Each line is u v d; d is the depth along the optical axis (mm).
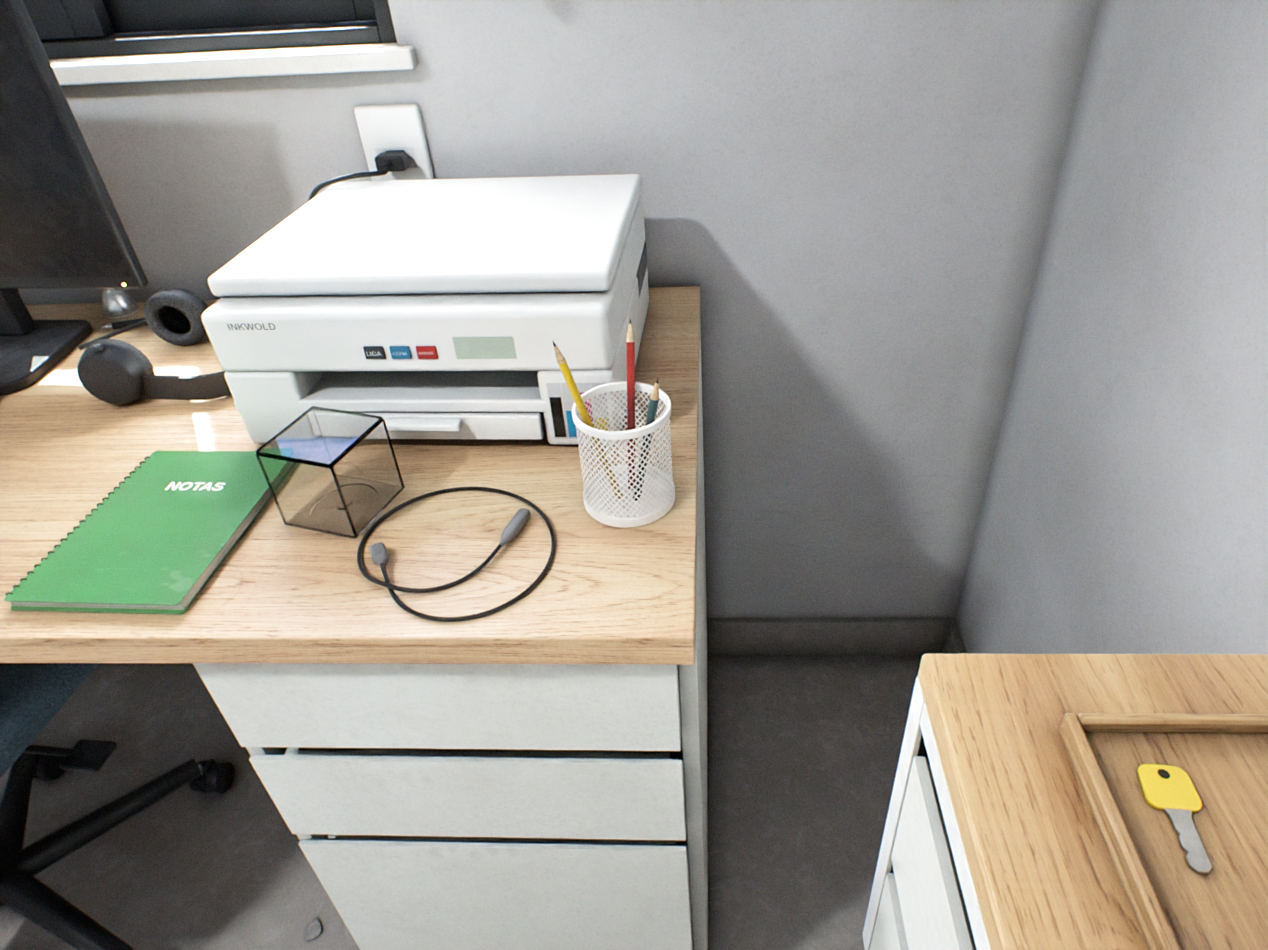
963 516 1335
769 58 946
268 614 633
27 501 771
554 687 663
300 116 1009
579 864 828
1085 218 940
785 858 1221
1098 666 429
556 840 851
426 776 747
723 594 1466
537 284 728
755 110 981
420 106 995
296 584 659
